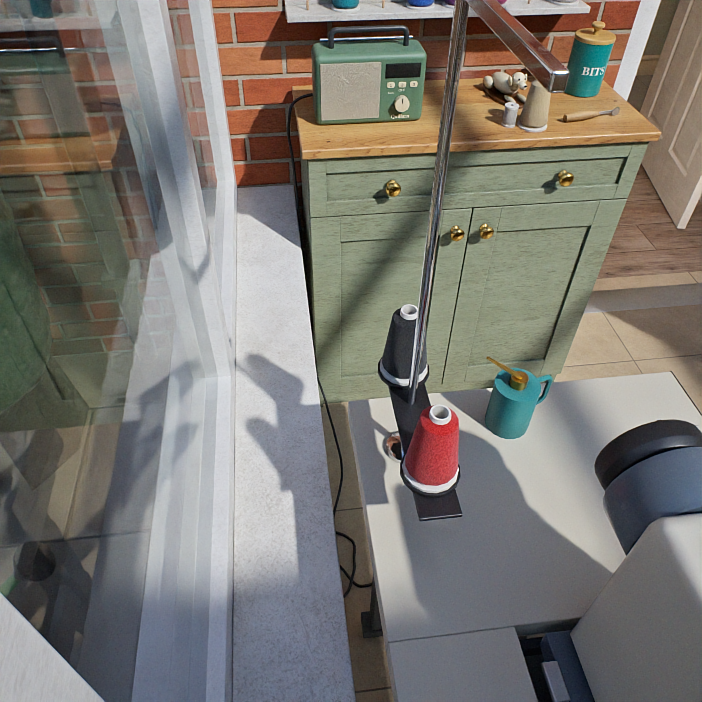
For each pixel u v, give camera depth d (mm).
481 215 1433
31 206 1647
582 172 1393
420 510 671
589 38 1371
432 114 1379
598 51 1377
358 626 1419
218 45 1419
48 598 1461
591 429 886
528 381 839
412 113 1331
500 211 1431
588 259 1572
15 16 1326
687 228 2630
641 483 537
